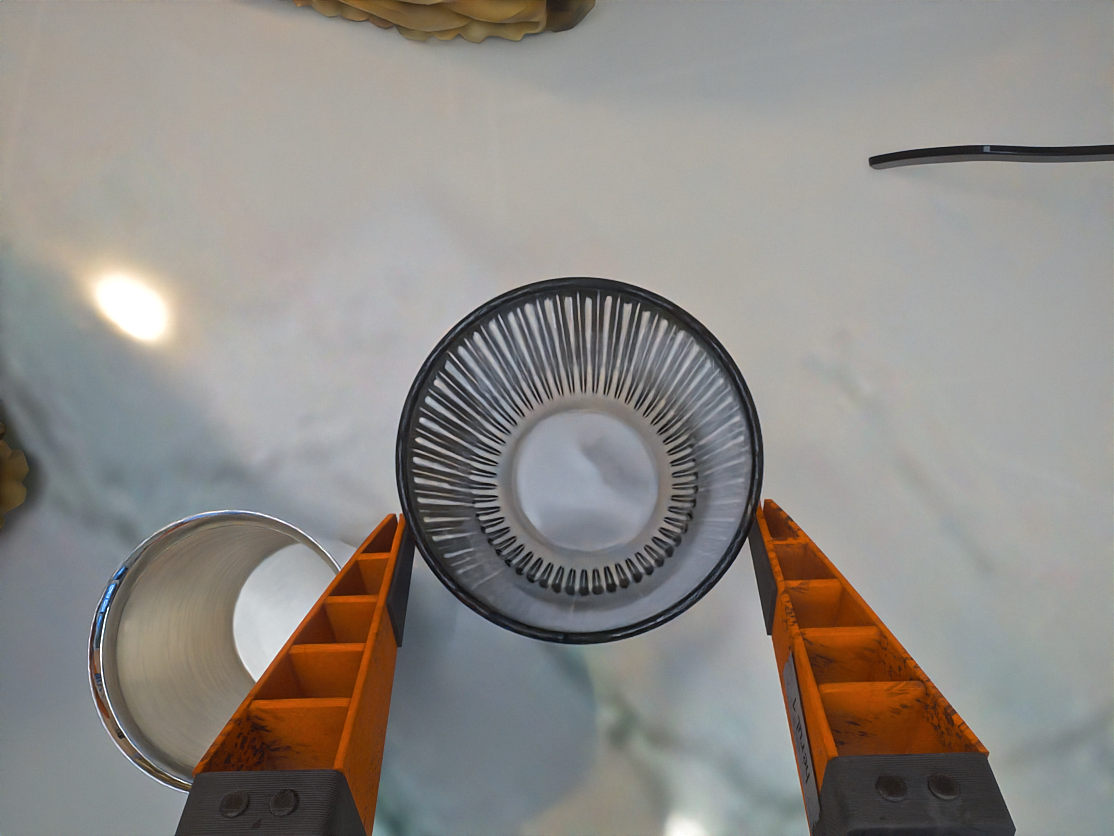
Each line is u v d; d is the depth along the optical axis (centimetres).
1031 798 29.9
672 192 32.7
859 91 32.8
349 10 32.8
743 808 30.3
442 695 31.1
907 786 14.2
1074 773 29.9
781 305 32.1
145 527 32.3
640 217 32.7
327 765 17.4
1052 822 29.8
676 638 31.0
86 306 33.3
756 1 33.3
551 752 30.8
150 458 32.6
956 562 30.8
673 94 33.1
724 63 33.1
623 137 33.0
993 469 31.1
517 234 32.8
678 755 30.6
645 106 33.1
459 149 33.3
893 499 31.1
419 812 30.8
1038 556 30.7
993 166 32.2
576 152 33.0
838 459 31.4
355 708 16.1
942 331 31.7
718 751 30.5
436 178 33.2
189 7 34.4
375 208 33.2
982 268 31.9
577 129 33.1
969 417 31.3
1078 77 32.5
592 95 33.2
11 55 34.5
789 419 31.6
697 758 30.5
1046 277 31.7
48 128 34.1
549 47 33.5
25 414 33.0
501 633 31.3
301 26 34.1
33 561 32.3
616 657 31.0
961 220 32.1
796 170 32.6
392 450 32.2
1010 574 30.7
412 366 32.5
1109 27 32.6
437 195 33.1
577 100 33.3
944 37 32.9
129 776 31.4
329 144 33.5
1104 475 30.9
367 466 32.1
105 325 33.2
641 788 30.5
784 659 17.8
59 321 33.3
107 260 33.5
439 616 31.4
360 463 32.2
